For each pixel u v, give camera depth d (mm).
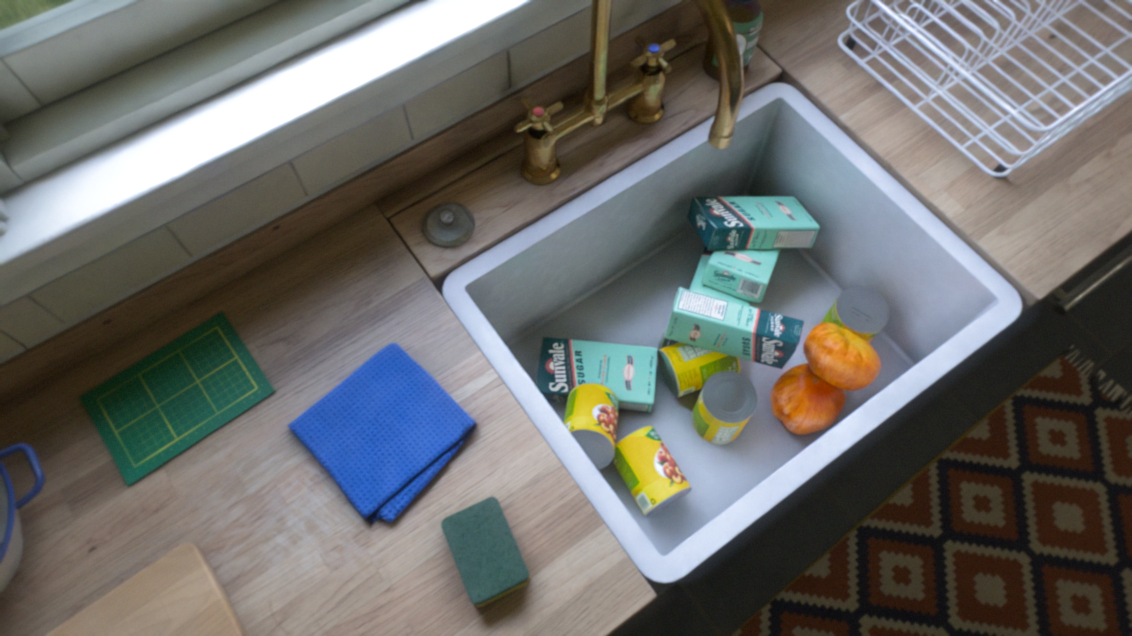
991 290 1000
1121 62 1123
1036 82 1136
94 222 761
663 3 1107
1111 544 1734
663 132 1097
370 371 921
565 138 1092
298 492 871
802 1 1207
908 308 1151
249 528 853
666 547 1087
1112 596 1687
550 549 844
